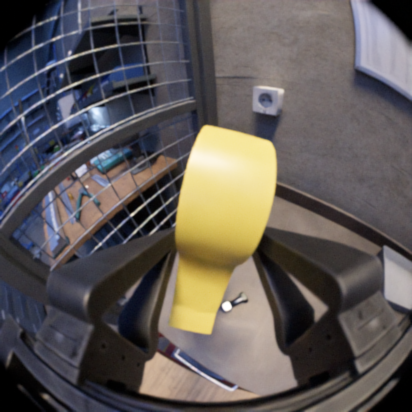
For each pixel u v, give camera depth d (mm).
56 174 159
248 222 61
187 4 136
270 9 132
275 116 354
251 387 150
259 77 300
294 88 271
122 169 716
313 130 313
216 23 222
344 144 276
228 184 59
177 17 232
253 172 60
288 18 134
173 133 638
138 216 1708
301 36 158
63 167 166
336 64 161
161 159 736
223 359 198
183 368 252
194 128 407
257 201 59
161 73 439
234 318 253
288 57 220
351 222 335
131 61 447
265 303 267
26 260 130
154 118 273
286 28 160
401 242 244
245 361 191
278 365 174
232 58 294
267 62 258
